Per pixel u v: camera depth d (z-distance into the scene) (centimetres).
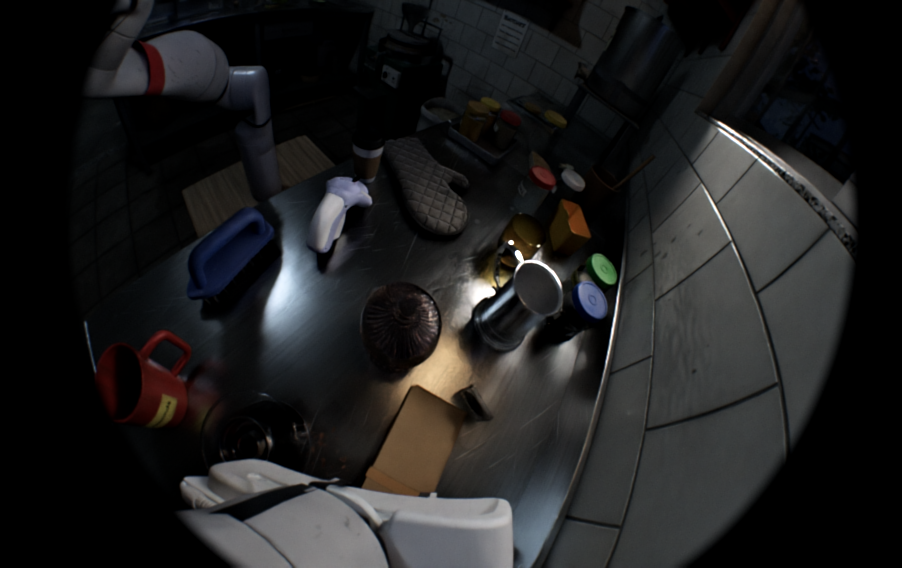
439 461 24.2
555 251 57.9
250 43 162.7
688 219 35.4
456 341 37.2
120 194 85.1
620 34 76.0
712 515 6.5
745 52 38.1
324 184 47.8
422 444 25.0
